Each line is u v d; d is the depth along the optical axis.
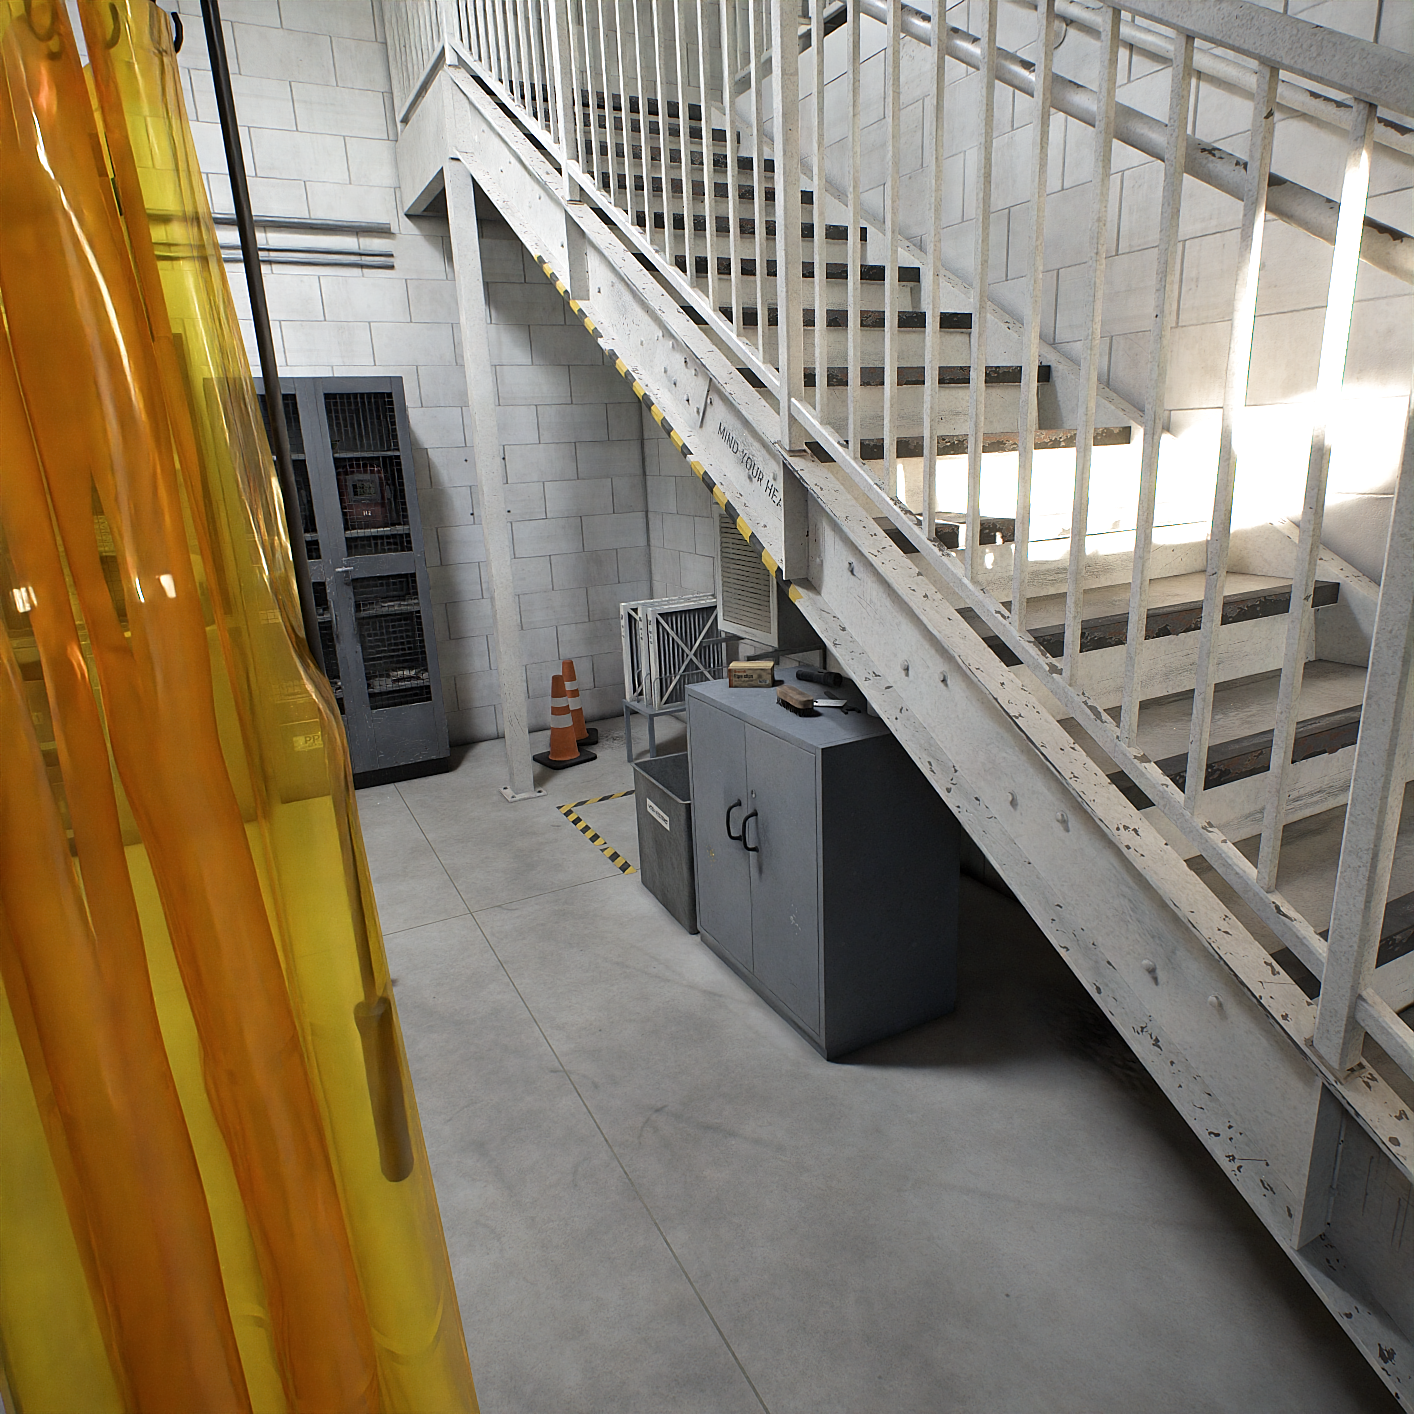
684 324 2.339
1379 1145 1.089
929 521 1.638
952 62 2.943
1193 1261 1.866
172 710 4.039
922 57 3.050
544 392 5.126
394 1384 1.692
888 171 1.583
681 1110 2.348
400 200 4.602
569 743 4.949
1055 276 2.731
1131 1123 2.238
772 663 2.870
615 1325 1.785
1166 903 1.373
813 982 2.485
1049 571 2.130
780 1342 1.737
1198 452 2.428
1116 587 2.172
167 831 4.200
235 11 4.146
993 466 2.370
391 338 4.717
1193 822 1.260
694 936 3.168
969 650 1.603
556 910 3.389
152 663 3.967
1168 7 1.104
